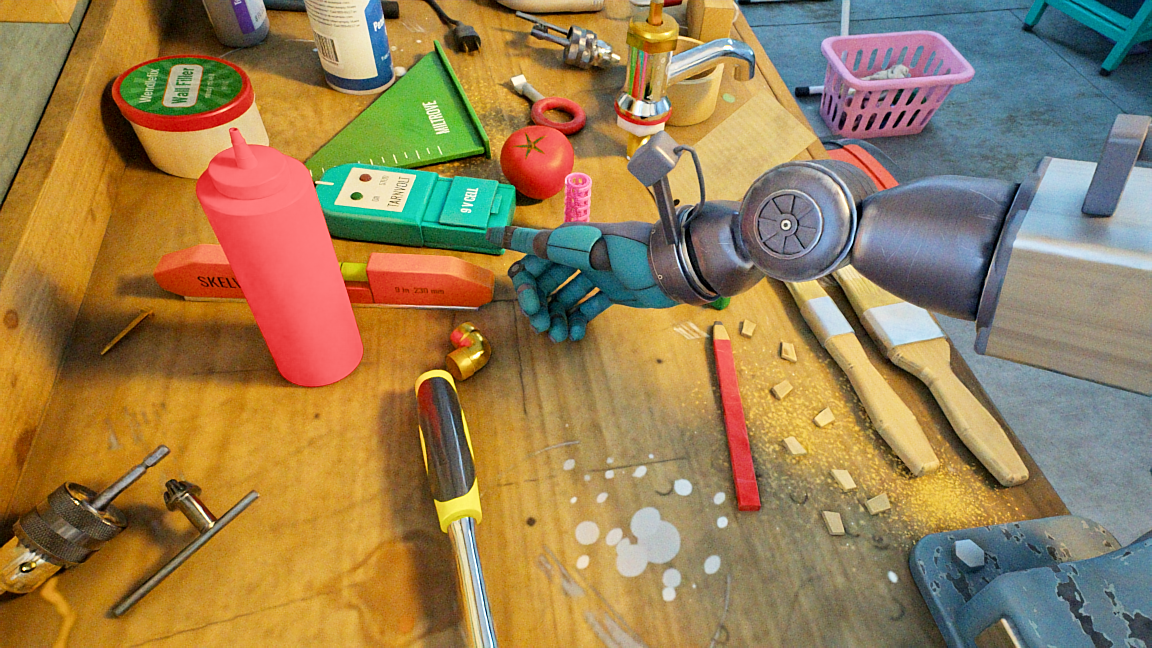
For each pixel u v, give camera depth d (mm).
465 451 460
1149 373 346
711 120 775
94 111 609
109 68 647
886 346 570
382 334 554
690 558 459
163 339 536
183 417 497
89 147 592
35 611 418
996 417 550
